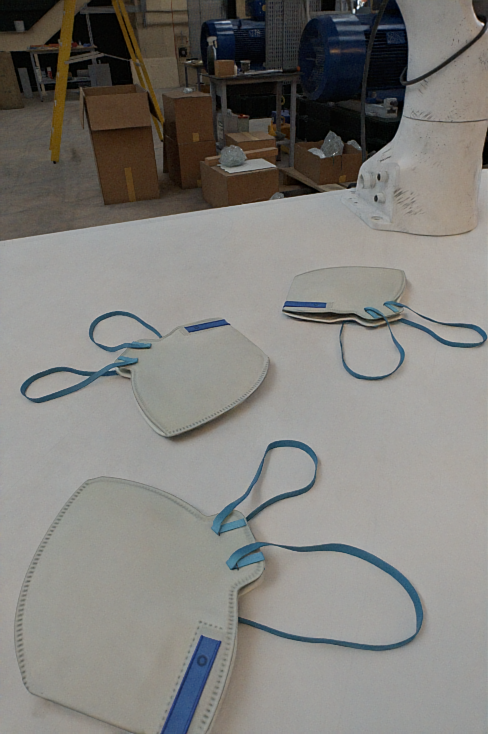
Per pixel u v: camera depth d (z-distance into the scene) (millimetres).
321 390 402
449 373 416
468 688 221
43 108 8069
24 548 288
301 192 3524
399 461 336
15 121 7038
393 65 3947
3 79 7878
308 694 222
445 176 637
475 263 596
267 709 217
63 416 385
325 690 223
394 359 435
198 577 256
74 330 492
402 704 217
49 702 222
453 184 642
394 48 3902
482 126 615
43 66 10081
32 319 513
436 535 287
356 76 3895
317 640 237
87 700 210
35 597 250
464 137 612
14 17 9496
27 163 4825
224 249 653
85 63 10296
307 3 4578
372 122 3981
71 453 351
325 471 331
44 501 316
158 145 5330
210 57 3886
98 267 617
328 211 768
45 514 308
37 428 374
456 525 293
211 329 460
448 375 414
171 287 565
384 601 256
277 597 260
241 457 343
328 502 309
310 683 225
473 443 348
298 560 277
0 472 338
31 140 5804
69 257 646
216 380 388
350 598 258
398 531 291
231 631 230
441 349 446
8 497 320
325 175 3474
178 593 246
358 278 525
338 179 3516
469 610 251
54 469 339
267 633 244
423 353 441
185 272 597
